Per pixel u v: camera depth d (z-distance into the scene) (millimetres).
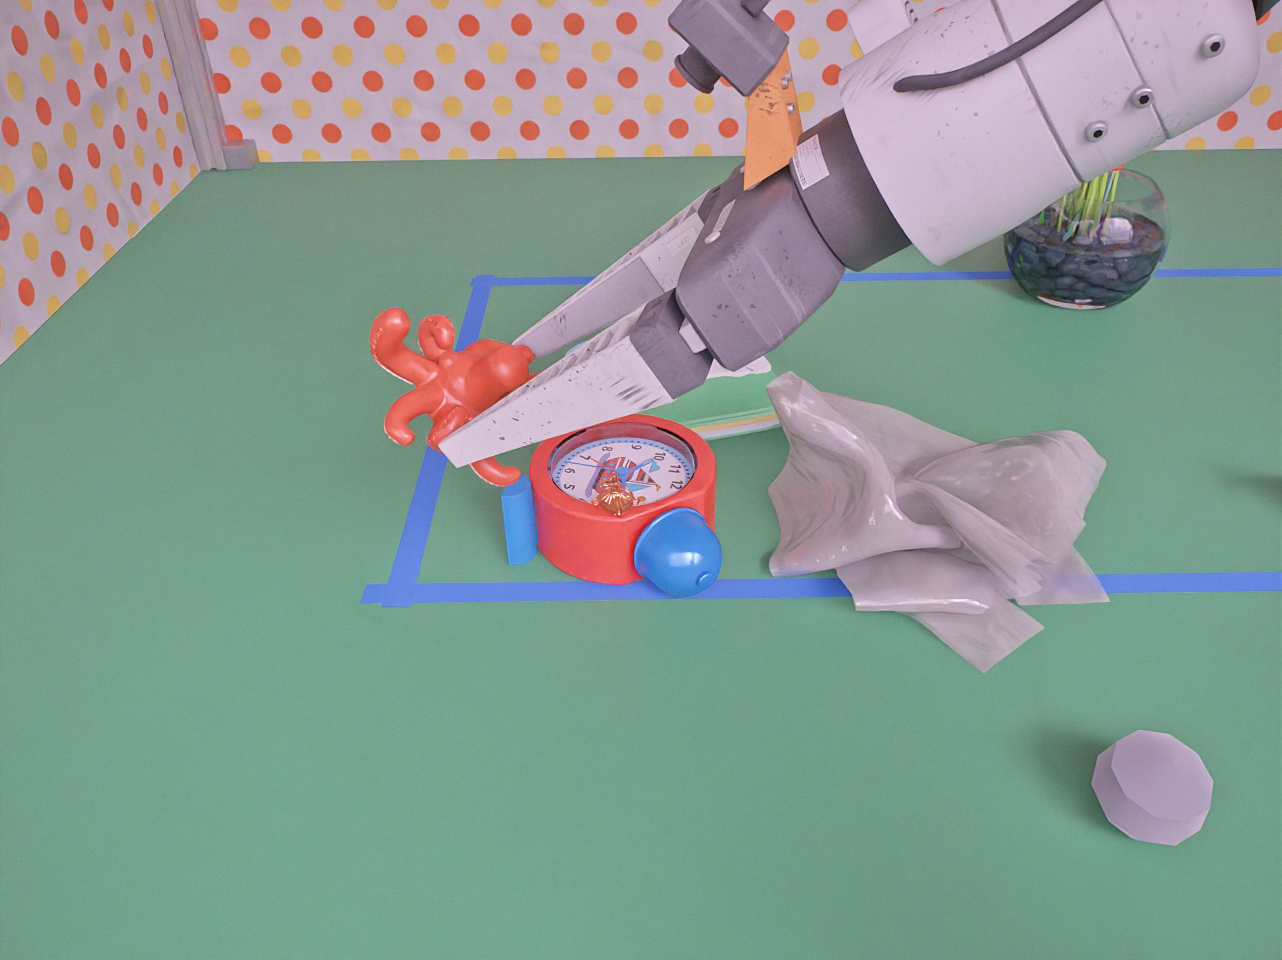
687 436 638
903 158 328
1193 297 898
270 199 1119
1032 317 871
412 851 460
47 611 591
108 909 439
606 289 465
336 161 1217
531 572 613
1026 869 449
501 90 1174
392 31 1138
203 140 1180
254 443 730
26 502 677
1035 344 833
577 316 476
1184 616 576
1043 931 426
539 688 538
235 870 454
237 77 1166
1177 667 545
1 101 833
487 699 533
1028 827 466
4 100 836
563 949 422
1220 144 1210
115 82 1010
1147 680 537
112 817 477
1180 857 453
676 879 447
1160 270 943
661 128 1199
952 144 321
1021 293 908
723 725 517
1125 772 450
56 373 815
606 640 566
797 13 1128
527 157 1218
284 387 793
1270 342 830
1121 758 455
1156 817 438
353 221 1065
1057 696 529
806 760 498
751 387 747
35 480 697
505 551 629
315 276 957
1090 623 572
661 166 1188
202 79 1139
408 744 510
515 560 617
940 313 879
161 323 883
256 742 512
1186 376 789
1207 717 517
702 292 337
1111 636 564
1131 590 593
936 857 455
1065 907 434
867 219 351
